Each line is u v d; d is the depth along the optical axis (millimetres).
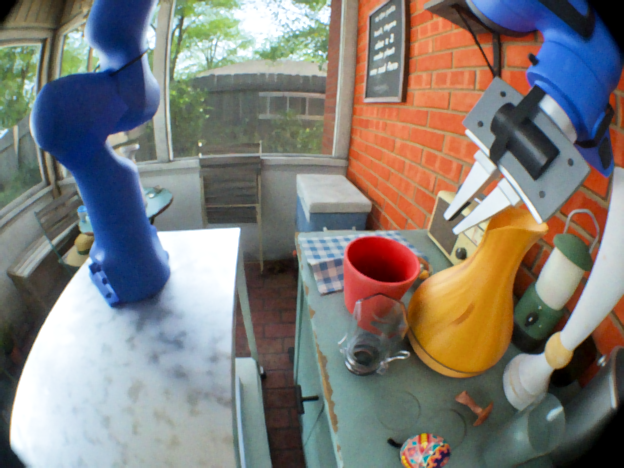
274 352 1114
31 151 1356
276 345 1156
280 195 1591
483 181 172
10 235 628
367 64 993
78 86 142
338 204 989
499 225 205
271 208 1631
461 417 162
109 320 273
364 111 1173
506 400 157
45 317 758
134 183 293
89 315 267
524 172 124
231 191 1435
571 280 153
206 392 215
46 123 120
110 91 195
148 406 176
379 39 820
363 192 1285
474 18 249
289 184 1560
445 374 201
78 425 100
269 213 1648
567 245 162
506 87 121
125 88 219
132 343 250
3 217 547
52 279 839
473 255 215
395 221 930
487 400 170
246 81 3082
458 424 155
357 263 350
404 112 782
